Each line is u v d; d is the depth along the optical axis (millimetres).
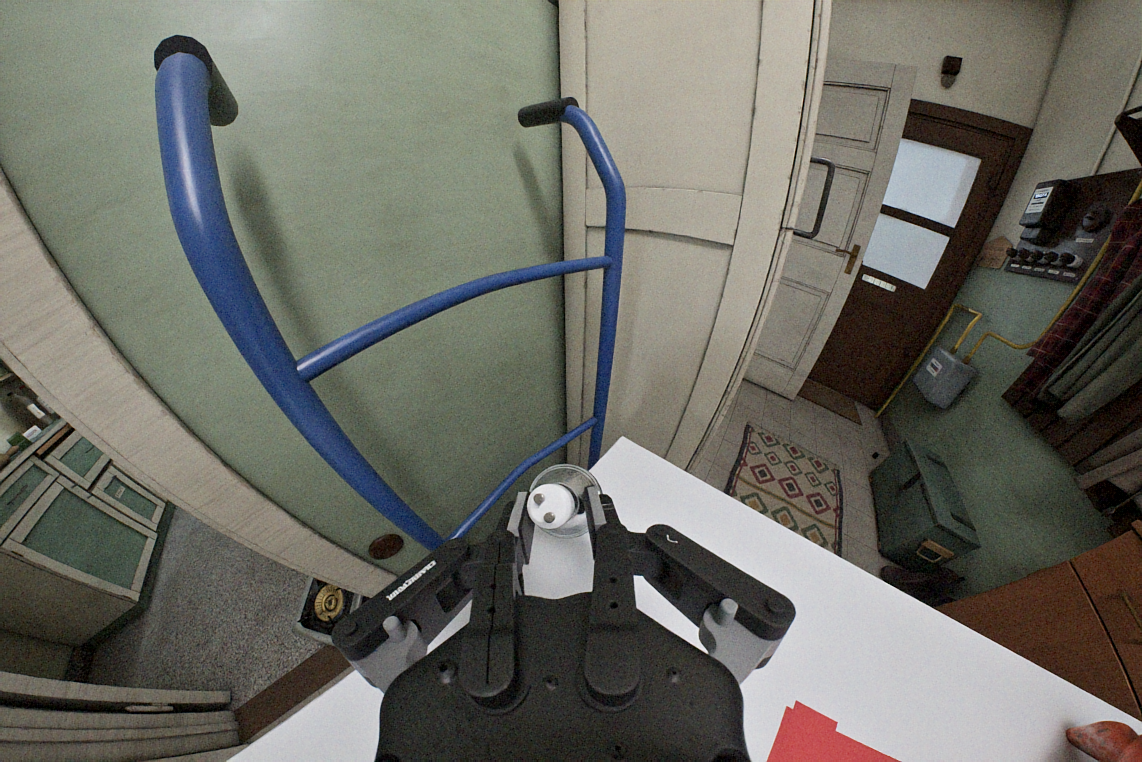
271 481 220
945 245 540
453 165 252
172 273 81
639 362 494
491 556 80
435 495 493
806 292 1073
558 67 246
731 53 126
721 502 200
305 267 186
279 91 78
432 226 279
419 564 73
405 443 392
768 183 196
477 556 86
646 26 147
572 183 370
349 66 104
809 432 1184
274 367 87
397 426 368
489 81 206
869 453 985
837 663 74
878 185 532
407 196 234
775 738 54
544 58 224
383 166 194
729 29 107
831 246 857
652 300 407
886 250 842
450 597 77
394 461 385
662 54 166
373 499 168
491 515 700
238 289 62
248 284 67
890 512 607
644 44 166
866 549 600
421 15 104
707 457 1125
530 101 261
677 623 128
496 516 725
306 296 200
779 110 138
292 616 484
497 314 436
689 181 261
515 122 269
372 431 334
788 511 833
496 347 468
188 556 469
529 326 510
